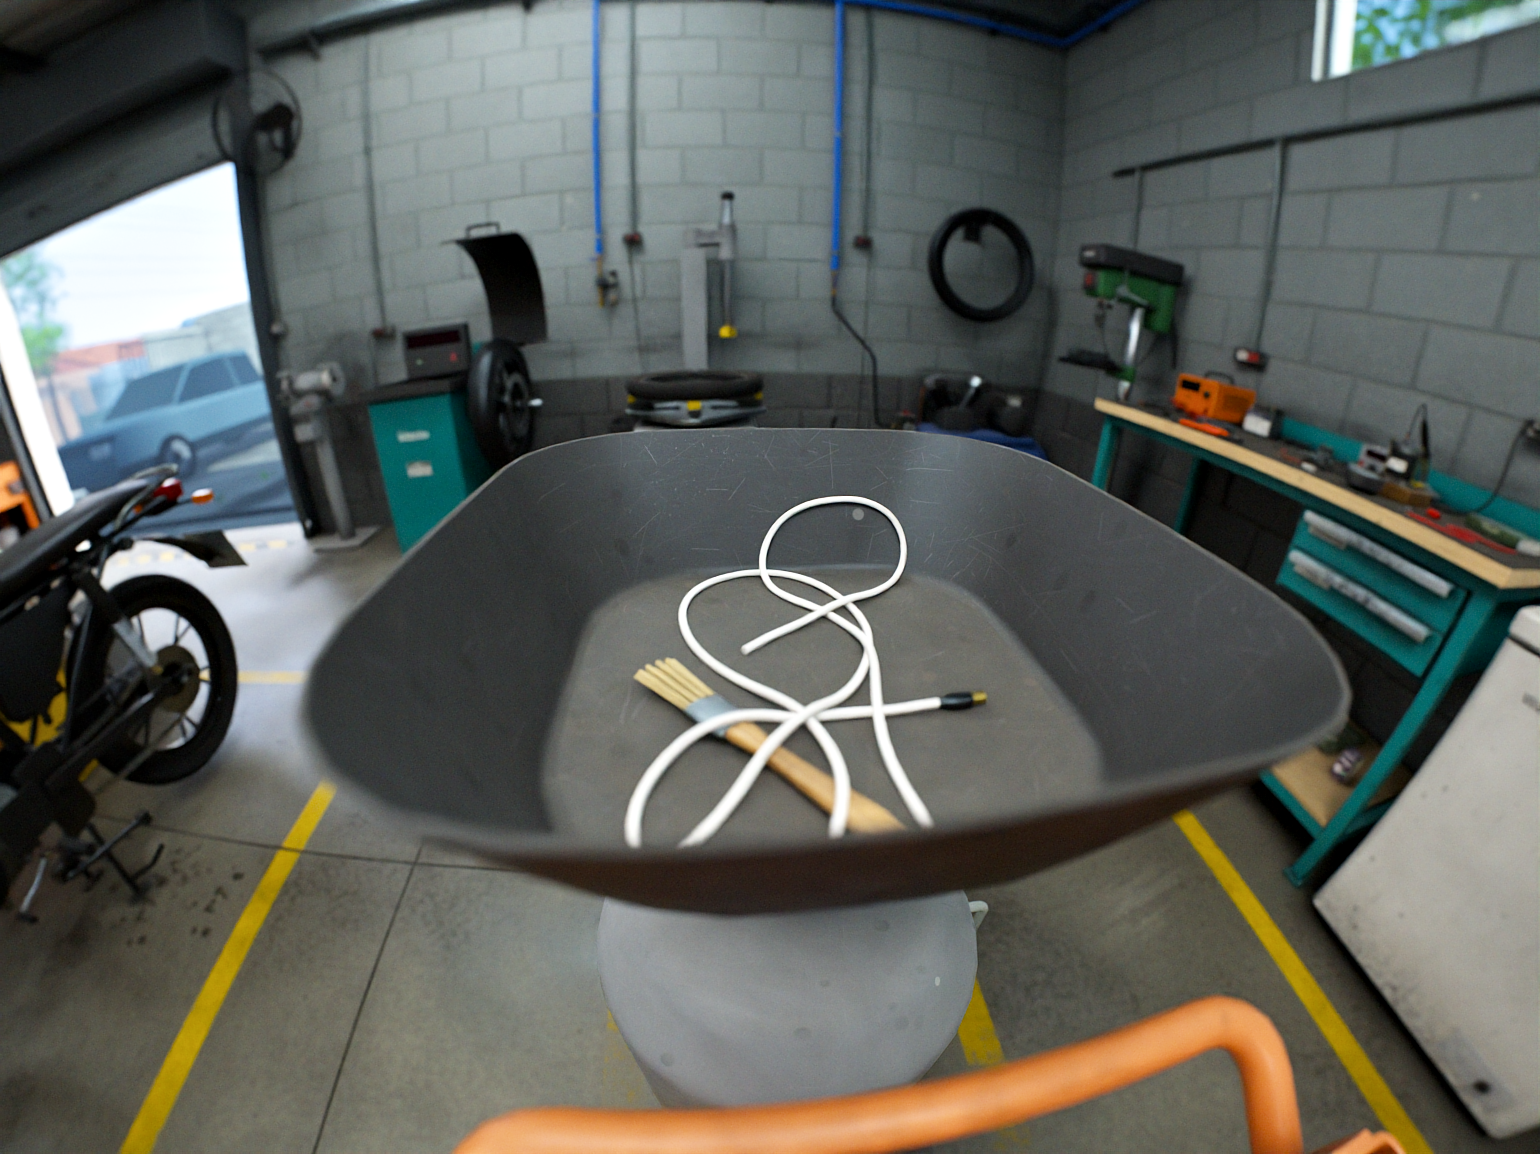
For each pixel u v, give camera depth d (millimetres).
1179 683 248
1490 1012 423
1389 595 777
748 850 110
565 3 1807
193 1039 636
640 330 2711
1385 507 749
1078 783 265
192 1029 652
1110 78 1778
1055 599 361
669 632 400
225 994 735
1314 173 1044
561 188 2304
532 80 1999
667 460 471
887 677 353
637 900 169
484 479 2614
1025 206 2463
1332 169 979
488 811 201
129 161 1663
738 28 1957
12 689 622
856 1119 139
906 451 484
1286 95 1024
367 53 1768
